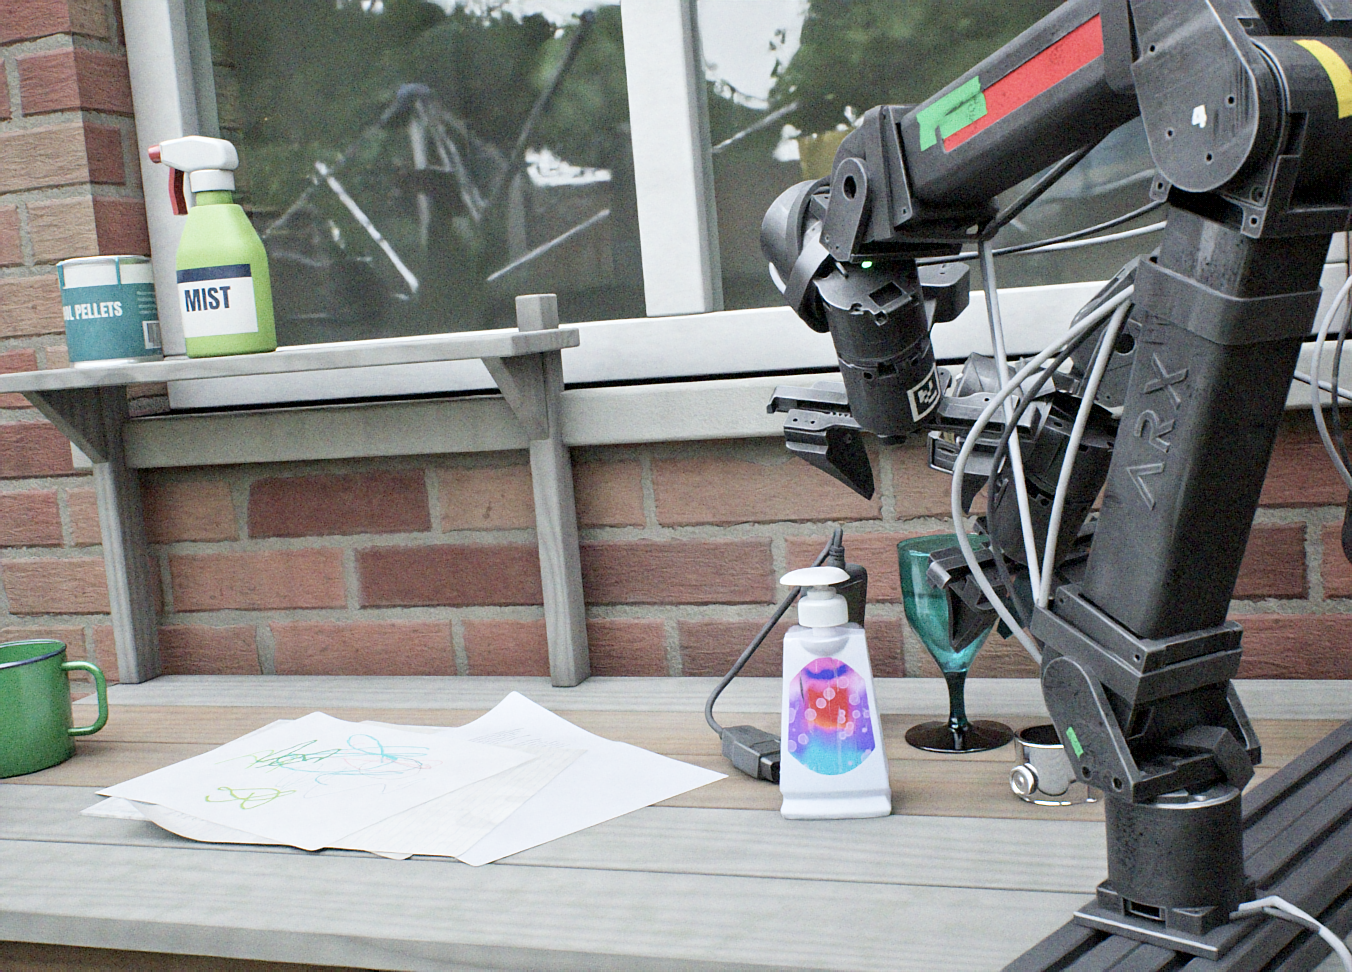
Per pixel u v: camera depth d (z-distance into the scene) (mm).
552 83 2920
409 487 1438
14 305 1559
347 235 2539
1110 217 2621
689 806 1008
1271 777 854
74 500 1568
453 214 2919
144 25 1555
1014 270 2686
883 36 2704
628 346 1431
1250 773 669
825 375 1262
